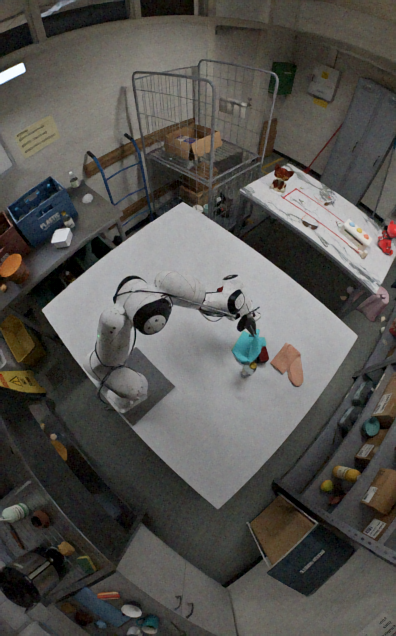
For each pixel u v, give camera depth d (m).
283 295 1.401
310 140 2.722
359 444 1.267
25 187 1.337
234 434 1.113
